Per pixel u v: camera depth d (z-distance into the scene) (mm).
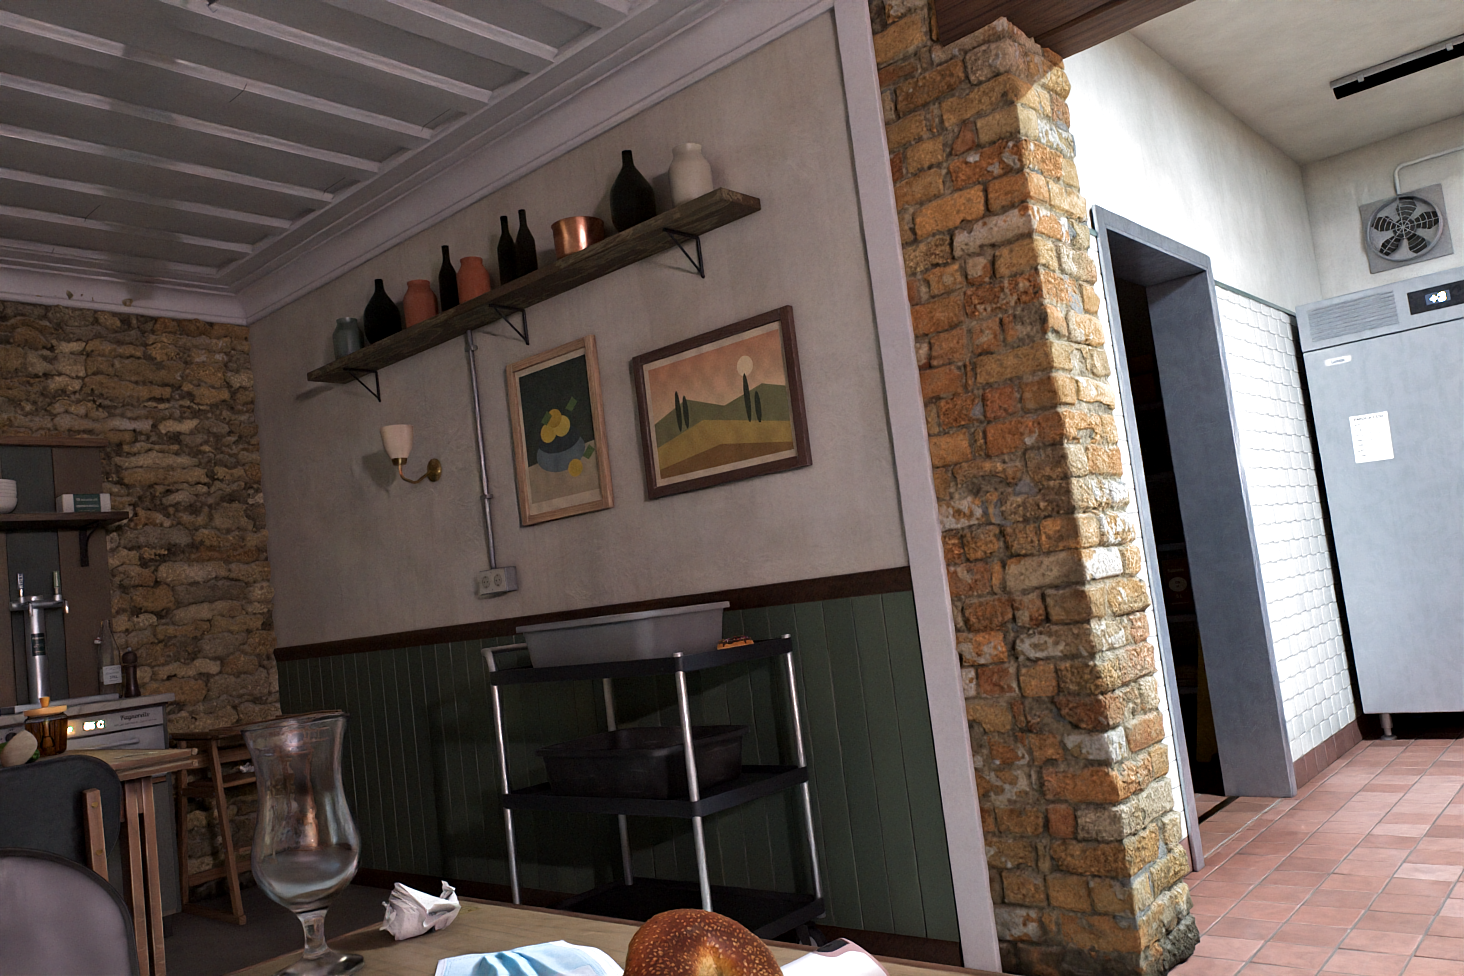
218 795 4302
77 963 1048
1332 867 3267
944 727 2797
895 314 2872
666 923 604
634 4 3139
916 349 2849
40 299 4565
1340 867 3257
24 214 4029
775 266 3153
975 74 2731
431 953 872
